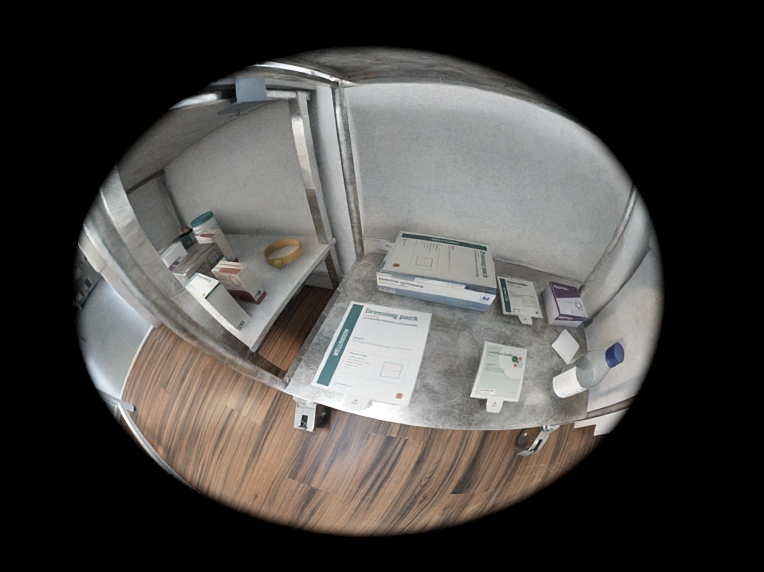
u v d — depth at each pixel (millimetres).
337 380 305
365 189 484
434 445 422
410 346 341
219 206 651
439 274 365
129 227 103
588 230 305
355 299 465
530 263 493
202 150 398
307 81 123
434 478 320
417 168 394
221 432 427
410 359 324
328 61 78
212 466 287
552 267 464
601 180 168
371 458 406
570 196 270
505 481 231
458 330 392
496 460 322
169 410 433
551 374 280
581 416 173
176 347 685
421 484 308
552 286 381
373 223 573
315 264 569
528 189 324
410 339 350
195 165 463
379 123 306
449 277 358
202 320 259
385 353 336
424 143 329
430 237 448
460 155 328
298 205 580
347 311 400
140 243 128
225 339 313
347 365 324
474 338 375
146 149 128
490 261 384
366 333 365
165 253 557
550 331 353
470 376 320
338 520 178
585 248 351
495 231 464
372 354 336
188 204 673
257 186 540
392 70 125
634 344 200
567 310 326
